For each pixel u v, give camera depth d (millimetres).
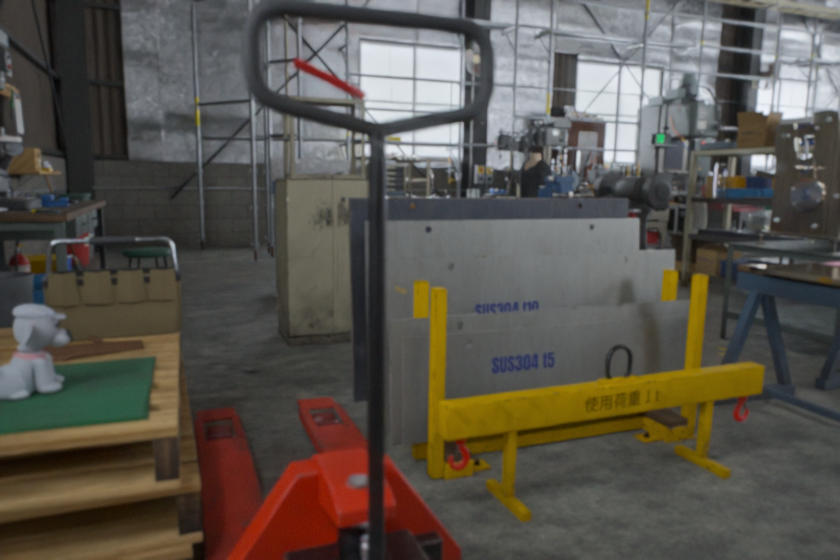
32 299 3307
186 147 8851
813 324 3703
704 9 10258
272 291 5585
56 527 1529
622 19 11023
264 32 7932
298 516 1321
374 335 1073
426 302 2169
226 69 8880
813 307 4219
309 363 3429
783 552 1728
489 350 2262
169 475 1405
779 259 7981
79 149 8062
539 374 2345
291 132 3696
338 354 3613
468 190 4322
